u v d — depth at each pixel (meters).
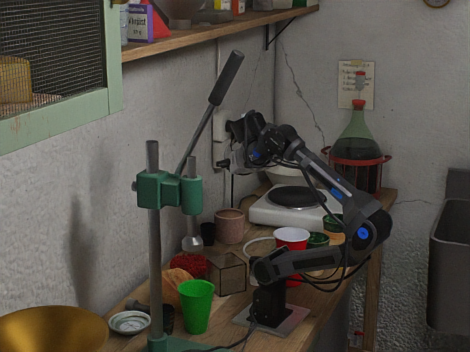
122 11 1.382
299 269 1.593
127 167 1.767
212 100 1.348
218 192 2.336
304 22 2.611
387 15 2.494
